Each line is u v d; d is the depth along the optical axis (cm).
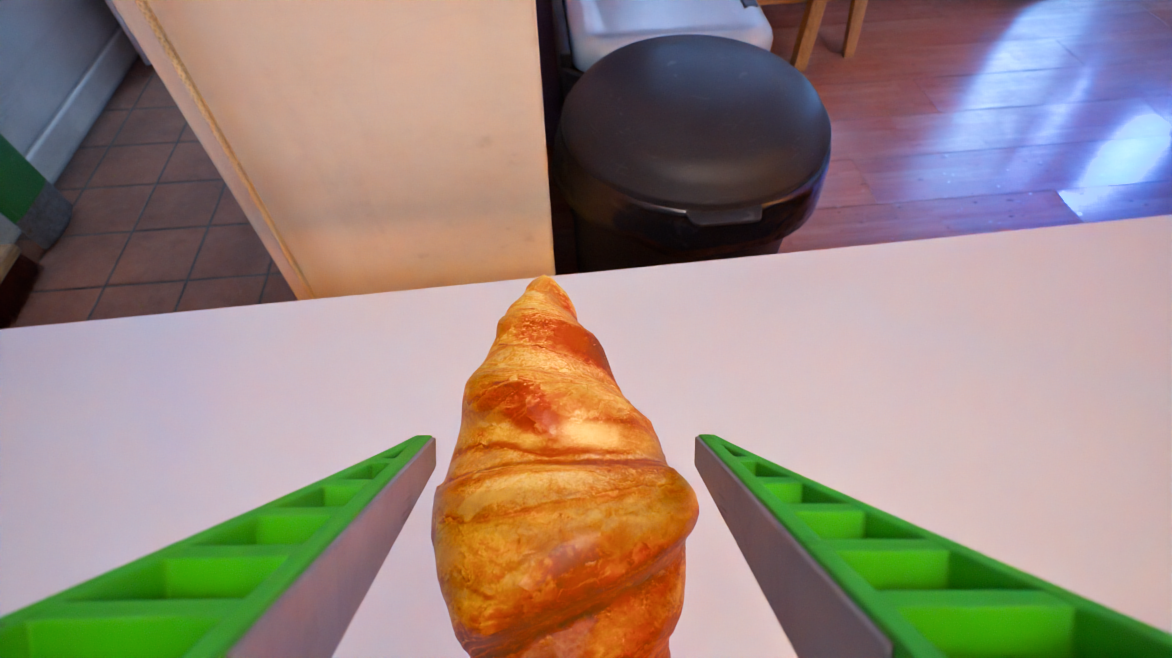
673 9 102.6
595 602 12.5
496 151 61.4
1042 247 59.4
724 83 75.9
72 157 184.3
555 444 14.0
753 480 11.3
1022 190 171.9
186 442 47.4
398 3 49.1
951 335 53.1
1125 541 42.3
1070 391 49.6
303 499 10.5
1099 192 171.1
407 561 41.8
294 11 48.9
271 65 52.2
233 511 44.1
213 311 55.4
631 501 13.1
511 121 58.8
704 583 40.8
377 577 41.2
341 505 11.0
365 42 51.4
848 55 214.9
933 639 6.8
